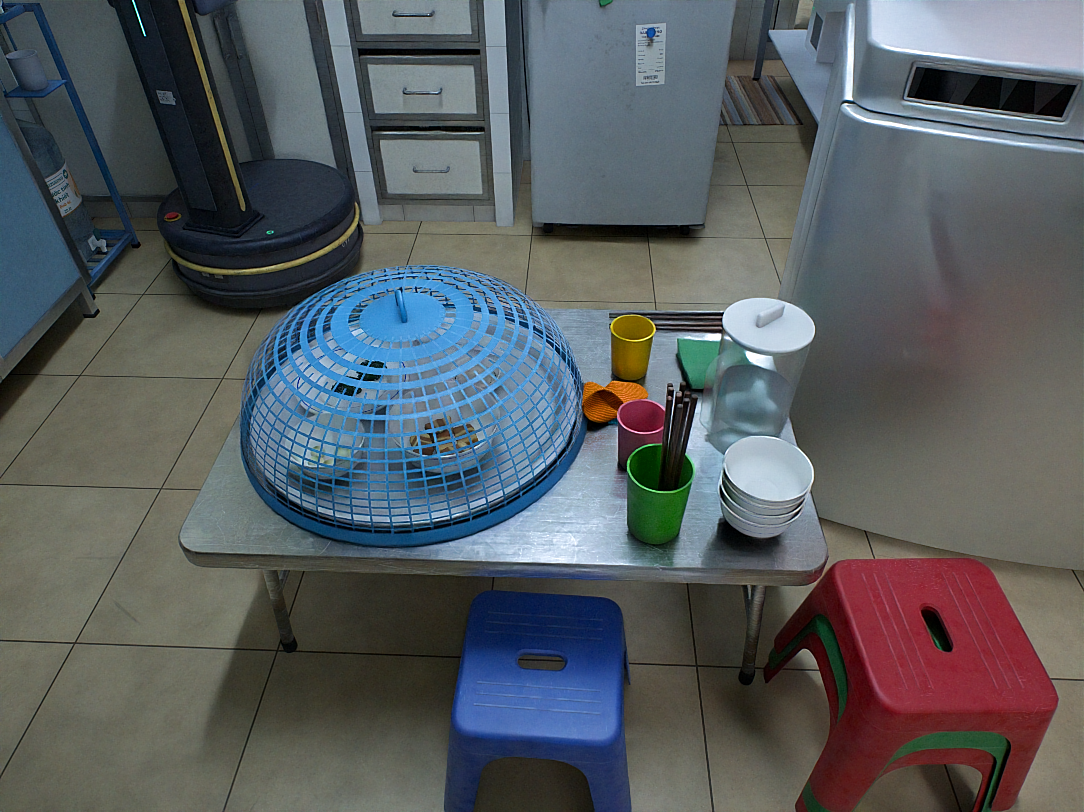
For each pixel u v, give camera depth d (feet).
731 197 9.241
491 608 4.019
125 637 4.856
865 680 3.365
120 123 8.185
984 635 3.491
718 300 7.602
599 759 3.540
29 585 5.160
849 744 3.481
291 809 4.073
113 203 8.912
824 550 3.443
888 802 4.065
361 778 4.189
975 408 4.361
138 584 5.156
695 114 7.399
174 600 5.058
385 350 3.555
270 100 7.946
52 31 7.580
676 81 7.183
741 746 4.296
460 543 3.496
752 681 4.562
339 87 7.786
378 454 3.911
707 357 4.419
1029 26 3.723
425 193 8.539
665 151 7.644
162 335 7.270
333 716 4.453
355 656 4.739
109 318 7.490
